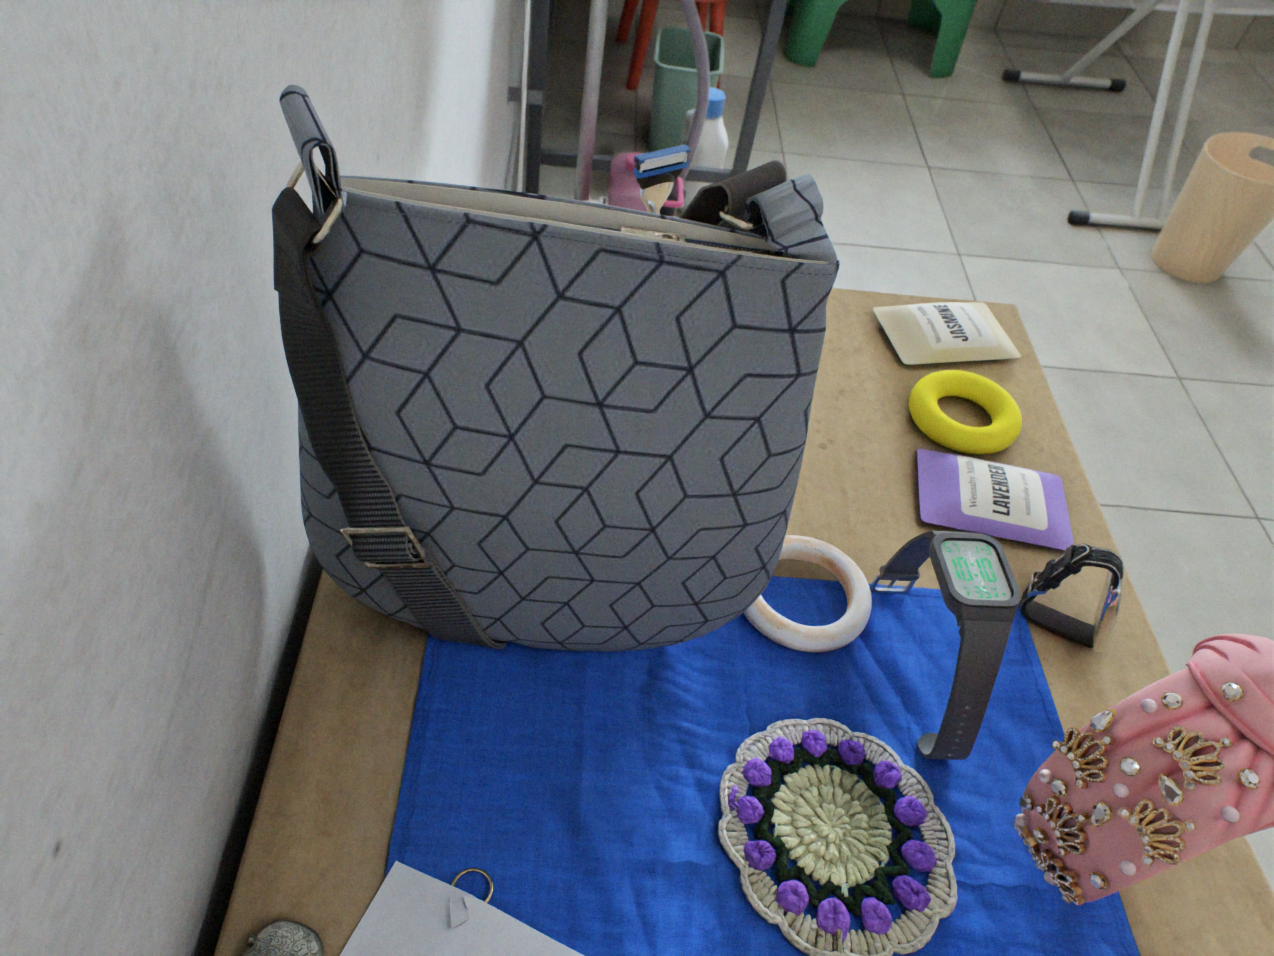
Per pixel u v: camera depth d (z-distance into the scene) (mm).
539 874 477
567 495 447
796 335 408
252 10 427
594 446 432
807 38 2979
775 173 392
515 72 2274
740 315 398
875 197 2581
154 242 342
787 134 2749
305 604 608
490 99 1651
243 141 426
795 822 506
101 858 347
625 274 384
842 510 661
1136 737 415
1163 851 398
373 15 673
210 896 476
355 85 632
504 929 456
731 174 2219
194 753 430
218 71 392
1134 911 504
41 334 274
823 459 691
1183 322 2353
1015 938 486
